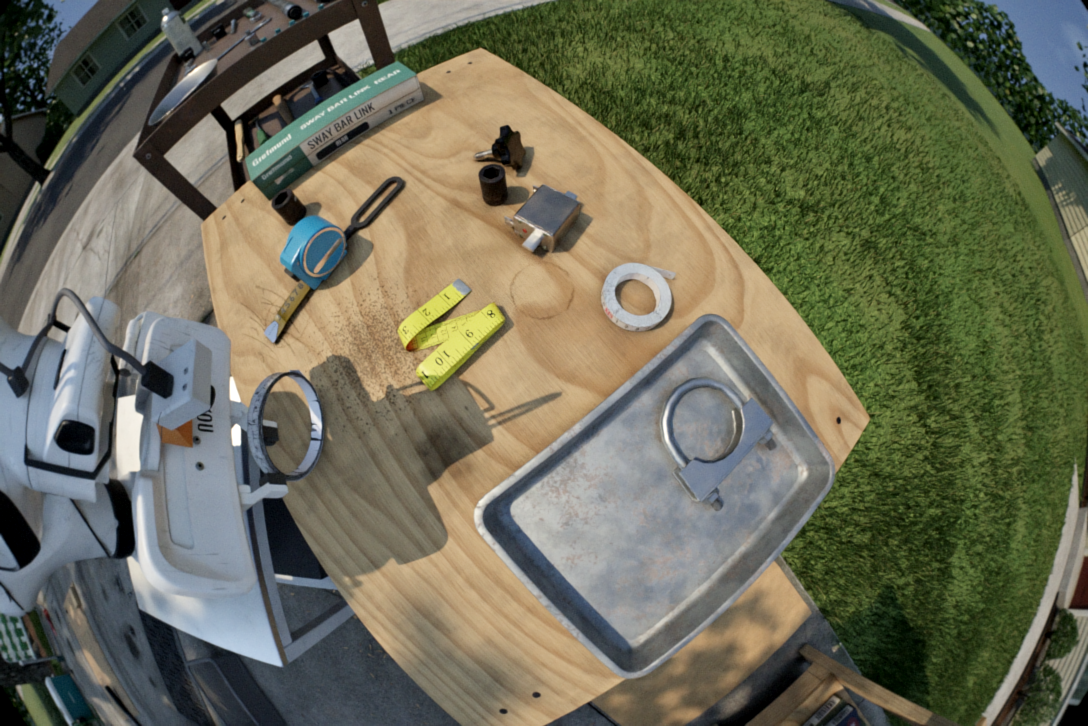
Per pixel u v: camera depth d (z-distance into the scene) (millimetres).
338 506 275
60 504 121
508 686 231
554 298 331
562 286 334
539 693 229
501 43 1507
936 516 831
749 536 267
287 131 350
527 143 388
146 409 135
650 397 303
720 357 311
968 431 907
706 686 724
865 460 929
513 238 349
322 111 357
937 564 722
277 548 563
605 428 296
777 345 322
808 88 1490
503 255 343
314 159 377
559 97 417
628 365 315
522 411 302
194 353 121
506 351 317
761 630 774
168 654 592
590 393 308
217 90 273
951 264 1183
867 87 1704
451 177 372
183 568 101
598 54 1453
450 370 309
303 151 353
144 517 93
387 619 247
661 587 257
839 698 485
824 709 489
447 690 227
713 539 268
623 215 359
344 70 776
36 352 50
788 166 1276
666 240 352
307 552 566
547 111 407
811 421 300
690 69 1439
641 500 279
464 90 423
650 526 273
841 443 293
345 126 369
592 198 364
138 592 274
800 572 836
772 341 323
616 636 244
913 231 1242
